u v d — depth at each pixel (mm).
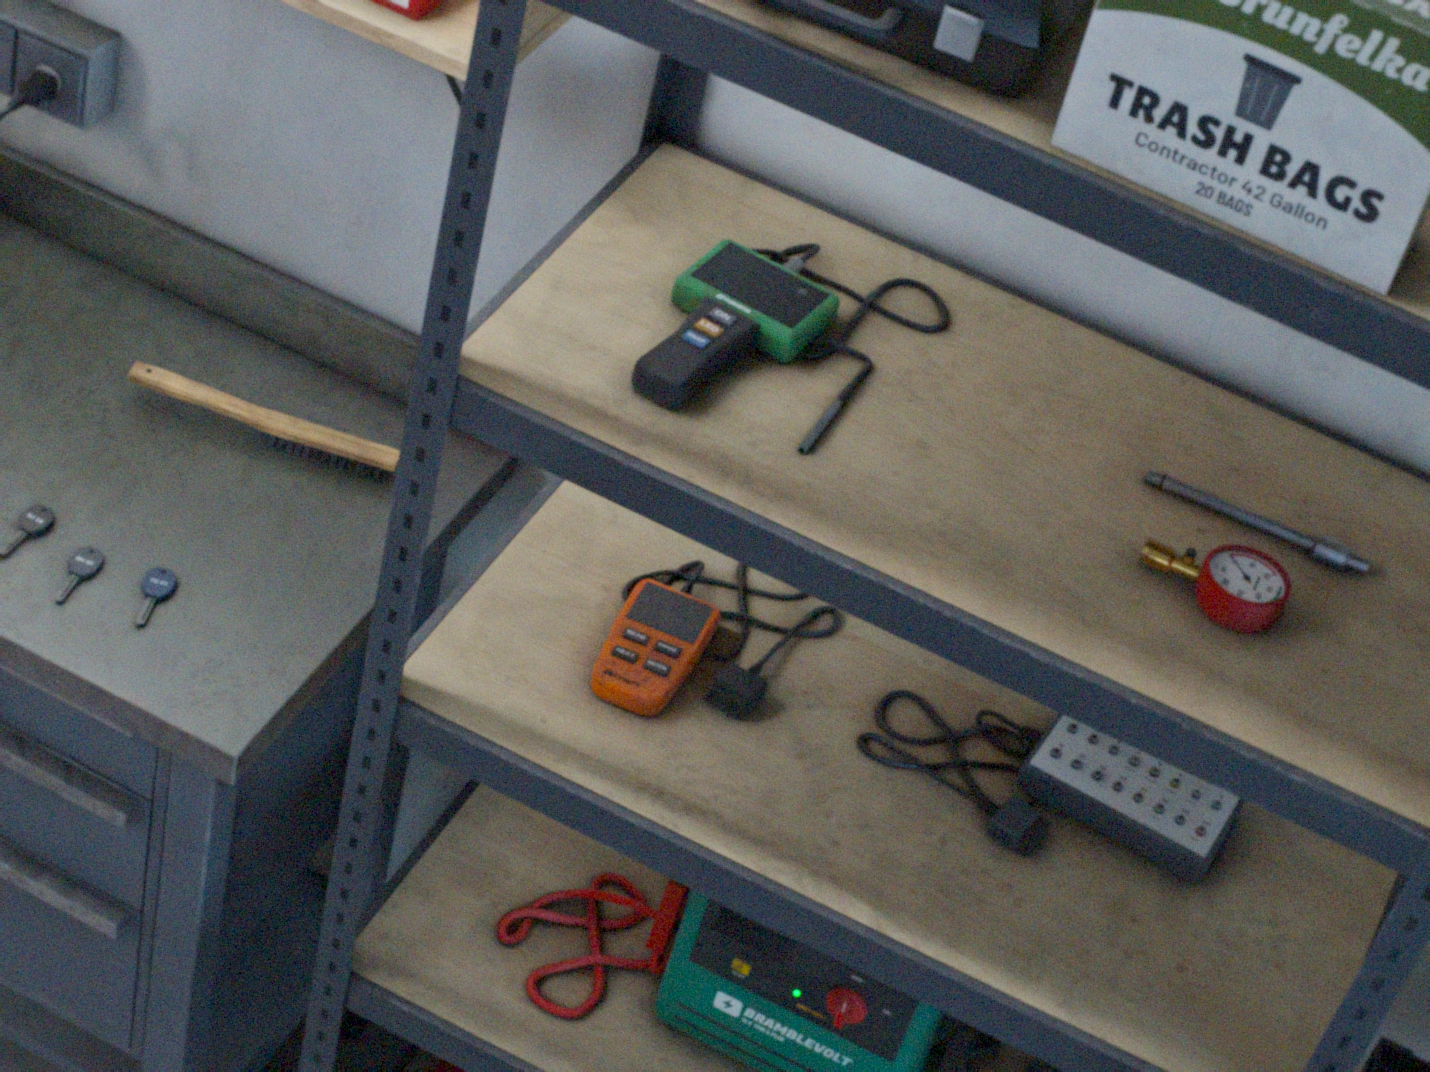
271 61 2873
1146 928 2583
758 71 2069
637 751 2625
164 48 2925
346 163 2904
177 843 2777
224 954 3135
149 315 3046
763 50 2058
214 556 2791
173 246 3041
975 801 2645
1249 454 2506
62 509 2797
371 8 2540
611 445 2343
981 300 2598
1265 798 2233
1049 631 2278
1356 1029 2318
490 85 2175
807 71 2051
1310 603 2369
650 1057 2870
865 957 2526
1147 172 2000
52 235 3112
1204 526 2418
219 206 3012
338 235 2962
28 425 2878
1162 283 2568
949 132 2028
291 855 3208
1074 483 2426
